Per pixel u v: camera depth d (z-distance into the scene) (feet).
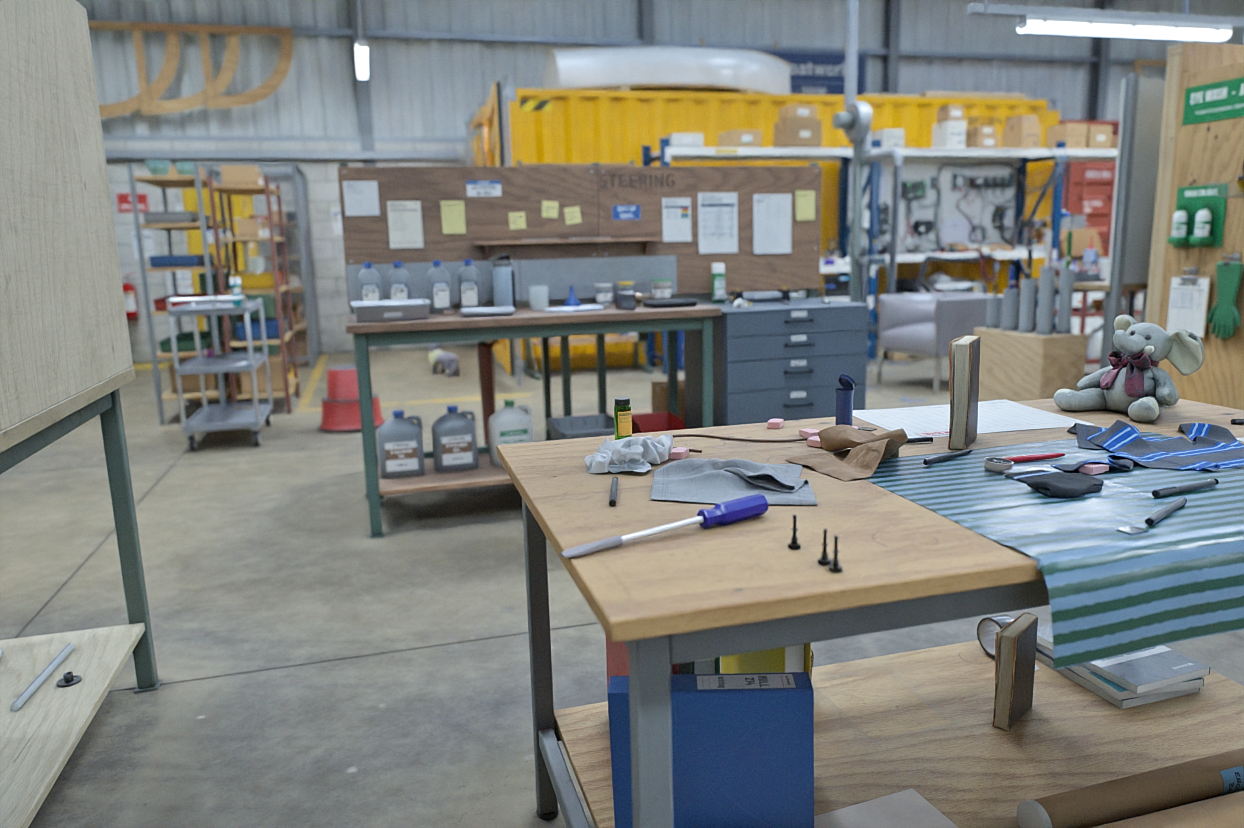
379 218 13.337
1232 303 13.829
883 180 29.654
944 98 30.059
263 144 32.507
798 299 15.284
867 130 25.016
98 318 6.986
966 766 5.398
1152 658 6.324
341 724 7.483
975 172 30.554
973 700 6.160
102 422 7.664
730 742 4.526
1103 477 4.735
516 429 13.405
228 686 8.187
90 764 6.987
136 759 7.040
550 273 14.183
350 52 33.301
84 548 12.156
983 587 3.508
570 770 6.747
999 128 30.847
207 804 6.442
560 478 5.002
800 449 5.547
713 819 4.618
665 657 3.323
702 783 4.579
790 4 37.669
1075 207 37.523
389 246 13.447
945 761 5.454
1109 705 6.050
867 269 26.230
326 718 7.585
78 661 7.299
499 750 7.039
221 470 16.321
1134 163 15.781
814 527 4.045
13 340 5.320
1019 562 3.553
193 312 17.332
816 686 6.406
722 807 4.602
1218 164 14.081
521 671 8.334
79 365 6.458
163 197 22.787
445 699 7.853
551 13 35.104
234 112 32.599
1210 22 17.922
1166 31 17.589
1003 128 29.533
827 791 5.188
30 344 5.576
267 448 18.051
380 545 11.975
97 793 6.607
